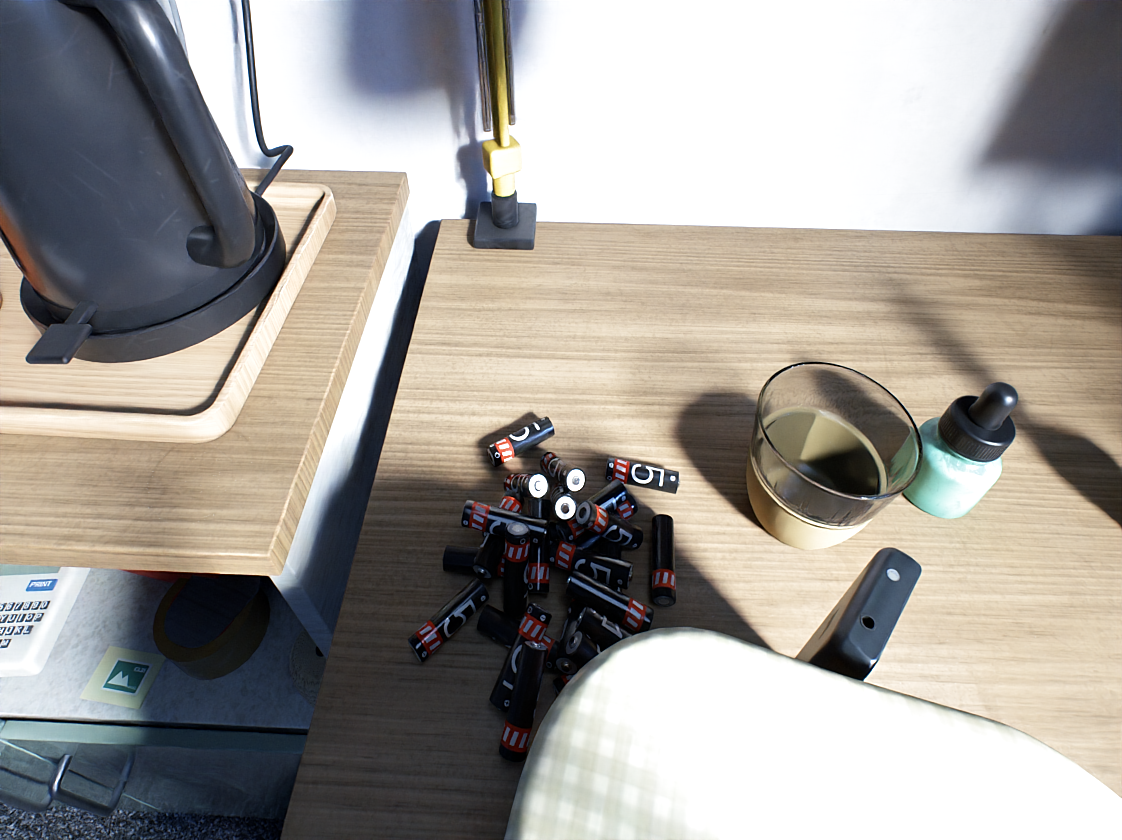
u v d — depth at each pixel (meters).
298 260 0.445
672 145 0.561
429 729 0.300
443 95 0.538
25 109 0.307
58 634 0.646
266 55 0.521
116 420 0.347
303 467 0.356
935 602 0.341
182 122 0.302
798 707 0.164
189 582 0.634
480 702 0.308
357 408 0.459
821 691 0.169
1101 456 0.407
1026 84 0.511
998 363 0.463
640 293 0.517
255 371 0.390
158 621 0.613
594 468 0.400
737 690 0.167
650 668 0.172
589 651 0.288
